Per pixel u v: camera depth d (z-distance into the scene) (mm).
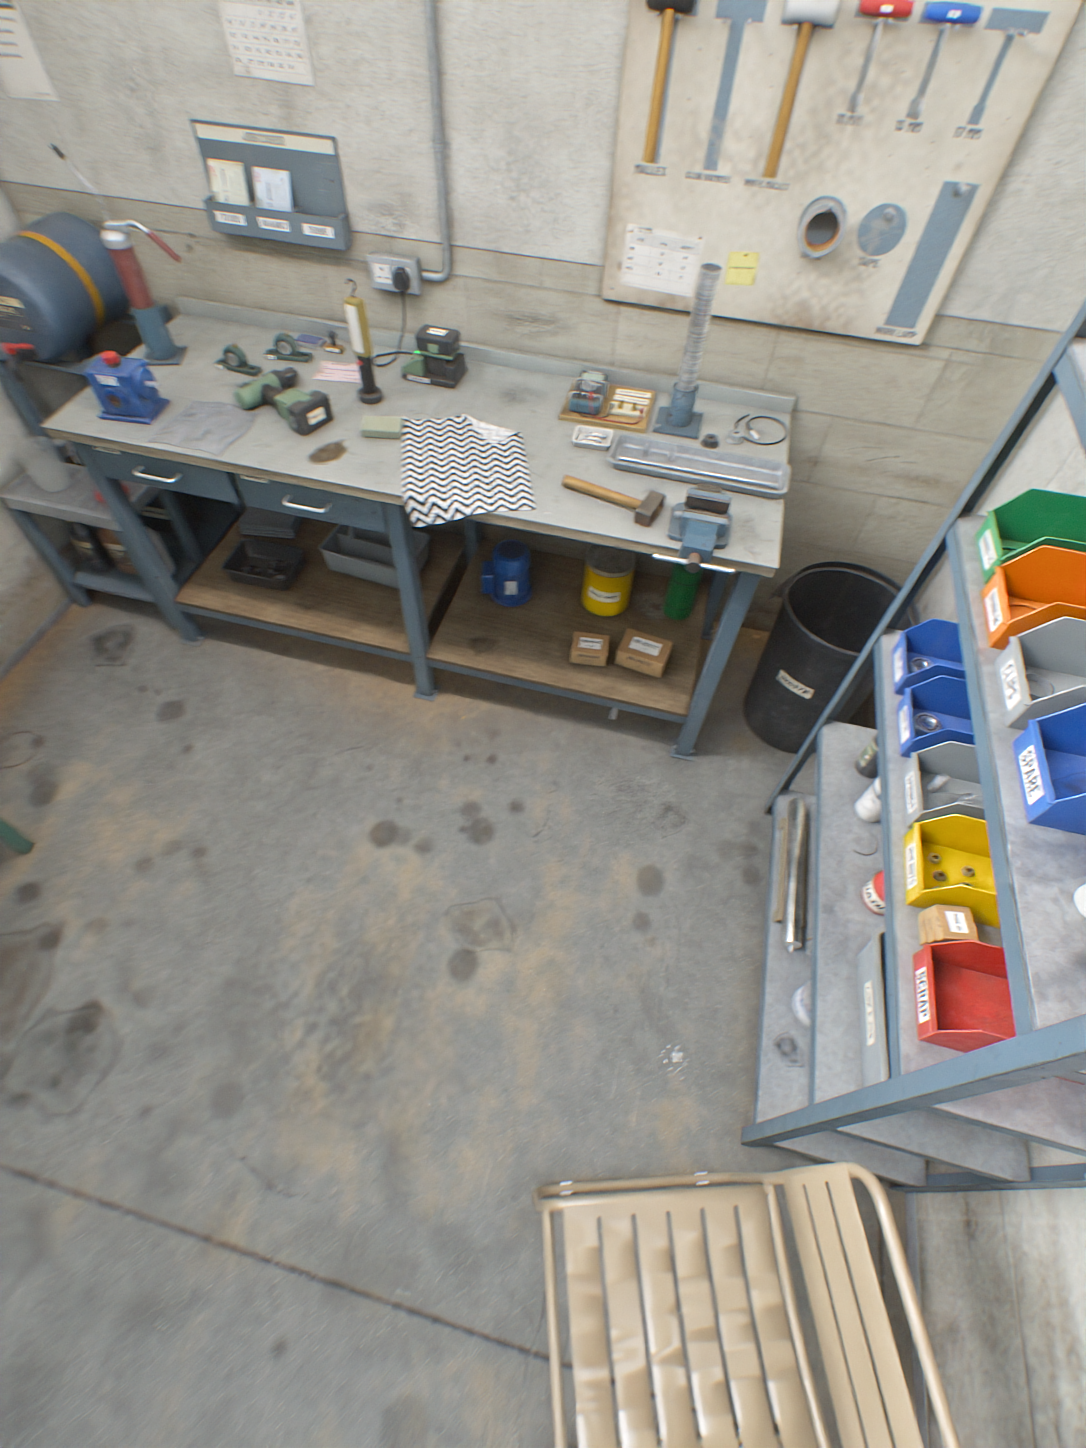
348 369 2068
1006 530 1229
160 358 2048
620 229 1747
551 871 2101
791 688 2141
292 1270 1528
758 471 1822
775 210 1635
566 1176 1646
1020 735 964
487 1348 1462
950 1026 1053
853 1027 1391
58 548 2573
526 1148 1677
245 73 1702
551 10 1476
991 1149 1273
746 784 2305
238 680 2500
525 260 1878
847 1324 1006
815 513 2256
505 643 2339
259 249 2040
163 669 2519
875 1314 962
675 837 2181
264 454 1805
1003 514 1206
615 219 1733
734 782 2308
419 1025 1833
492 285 1951
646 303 1869
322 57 1641
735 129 1538
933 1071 930
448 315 2051
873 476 2107
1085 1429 1032
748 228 1677
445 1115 1712
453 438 1869
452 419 1921
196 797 2214
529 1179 1640
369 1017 1841
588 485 1719
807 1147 1592
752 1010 1881
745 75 1465
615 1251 1223
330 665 2554
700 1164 1668
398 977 1904
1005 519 1213
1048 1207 1202
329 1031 1818
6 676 2477
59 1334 1455
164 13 1652
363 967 1917
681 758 2351
